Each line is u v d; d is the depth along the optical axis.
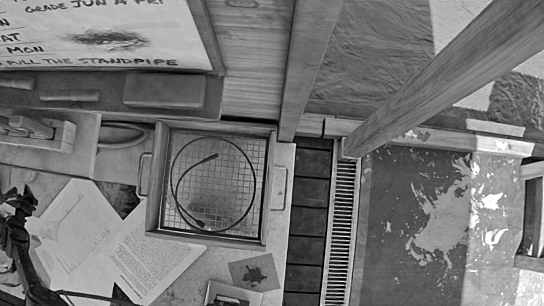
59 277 0.918
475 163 1.916
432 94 0.774
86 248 0.933
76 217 0.948
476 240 1.849
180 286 0.931
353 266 1.823
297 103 0.626
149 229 0.793
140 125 0.987
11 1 0.305
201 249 0.941
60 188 0.962
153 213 0.816
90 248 0.934
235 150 0.991
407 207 1.872
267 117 0.831
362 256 1.829
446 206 1.875
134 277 0.929
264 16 0.377
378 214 1.864
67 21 0.370
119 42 0.437
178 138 0.993
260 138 0.900
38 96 0.538
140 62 0.509
